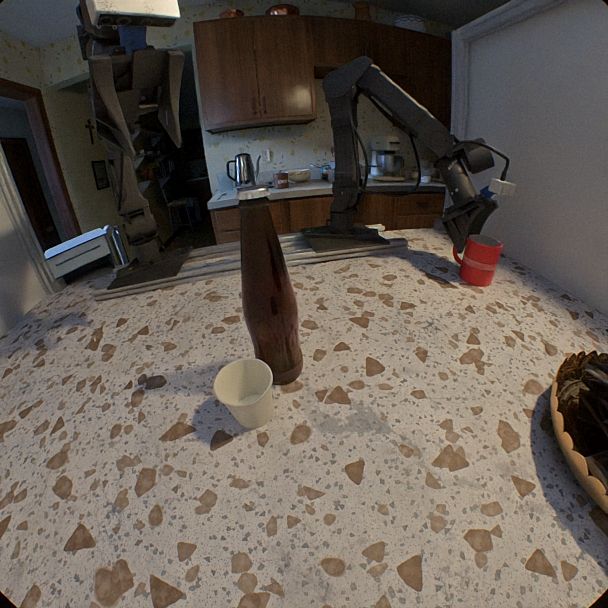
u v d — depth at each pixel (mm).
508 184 349
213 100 1236
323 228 684
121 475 187
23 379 288
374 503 170
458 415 232
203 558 132
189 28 1112
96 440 218
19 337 397
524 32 302
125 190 455
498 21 320
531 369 261
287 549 142
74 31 874
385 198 1516
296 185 1588
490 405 233
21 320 466
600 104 236
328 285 501
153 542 137
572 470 130
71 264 1141
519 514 129
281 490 188
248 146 1703
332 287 493
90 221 1764
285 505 176
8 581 82
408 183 1563
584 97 257
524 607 76
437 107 1459
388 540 141
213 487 189
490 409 229
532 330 325
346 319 402
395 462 201
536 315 356
